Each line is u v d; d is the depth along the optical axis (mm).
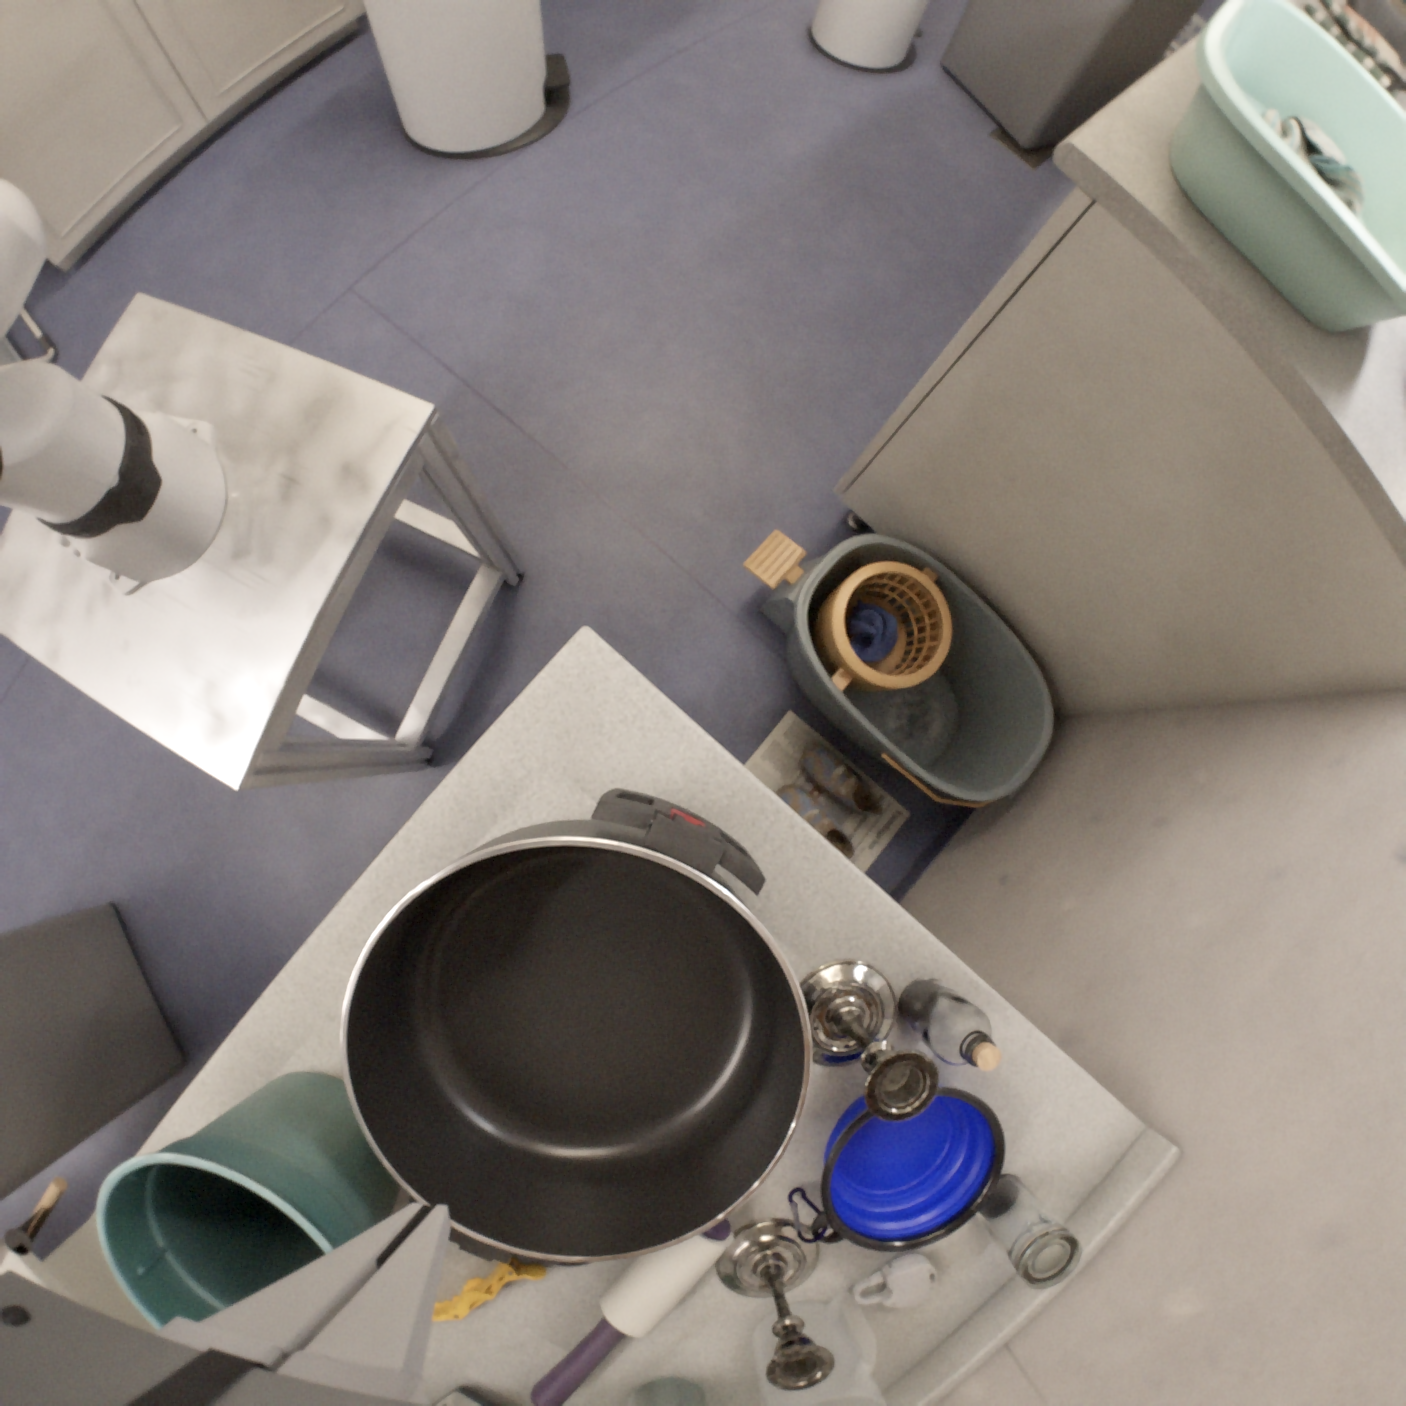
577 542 1257
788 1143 329
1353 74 330
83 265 1199
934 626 1066
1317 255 345
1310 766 588
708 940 431
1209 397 494
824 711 1232
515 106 1193
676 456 1281
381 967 358
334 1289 119
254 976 1163
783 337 1313
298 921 1177
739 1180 340
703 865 341
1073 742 1090
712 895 426
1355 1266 239
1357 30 439
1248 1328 269
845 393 1316
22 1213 1055
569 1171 399
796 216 1334
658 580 1265
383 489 599
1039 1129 456
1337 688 603
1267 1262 297
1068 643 992
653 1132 418
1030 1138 455
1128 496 669
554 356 1274
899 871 1270
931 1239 396
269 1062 416
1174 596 728
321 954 424
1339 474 437
